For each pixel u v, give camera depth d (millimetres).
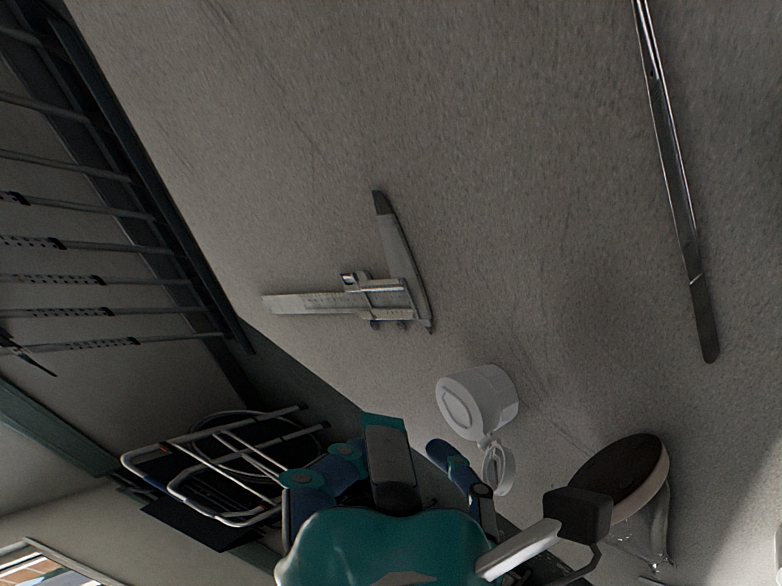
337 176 172
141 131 198
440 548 94
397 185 164
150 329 1254
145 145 204
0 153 765
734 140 111
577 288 166
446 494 1723
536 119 127
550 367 207
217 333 1313
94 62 764
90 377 1205
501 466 220
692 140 115
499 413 221
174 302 1255
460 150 143
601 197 136
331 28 130
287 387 1546
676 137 115
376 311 223
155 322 1254
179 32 152
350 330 254
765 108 104
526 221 153
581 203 140
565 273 163
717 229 129
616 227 142
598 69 112
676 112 112
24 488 1244
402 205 170
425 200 164
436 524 95
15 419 1113
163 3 146
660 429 209
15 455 1174
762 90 102
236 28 142
